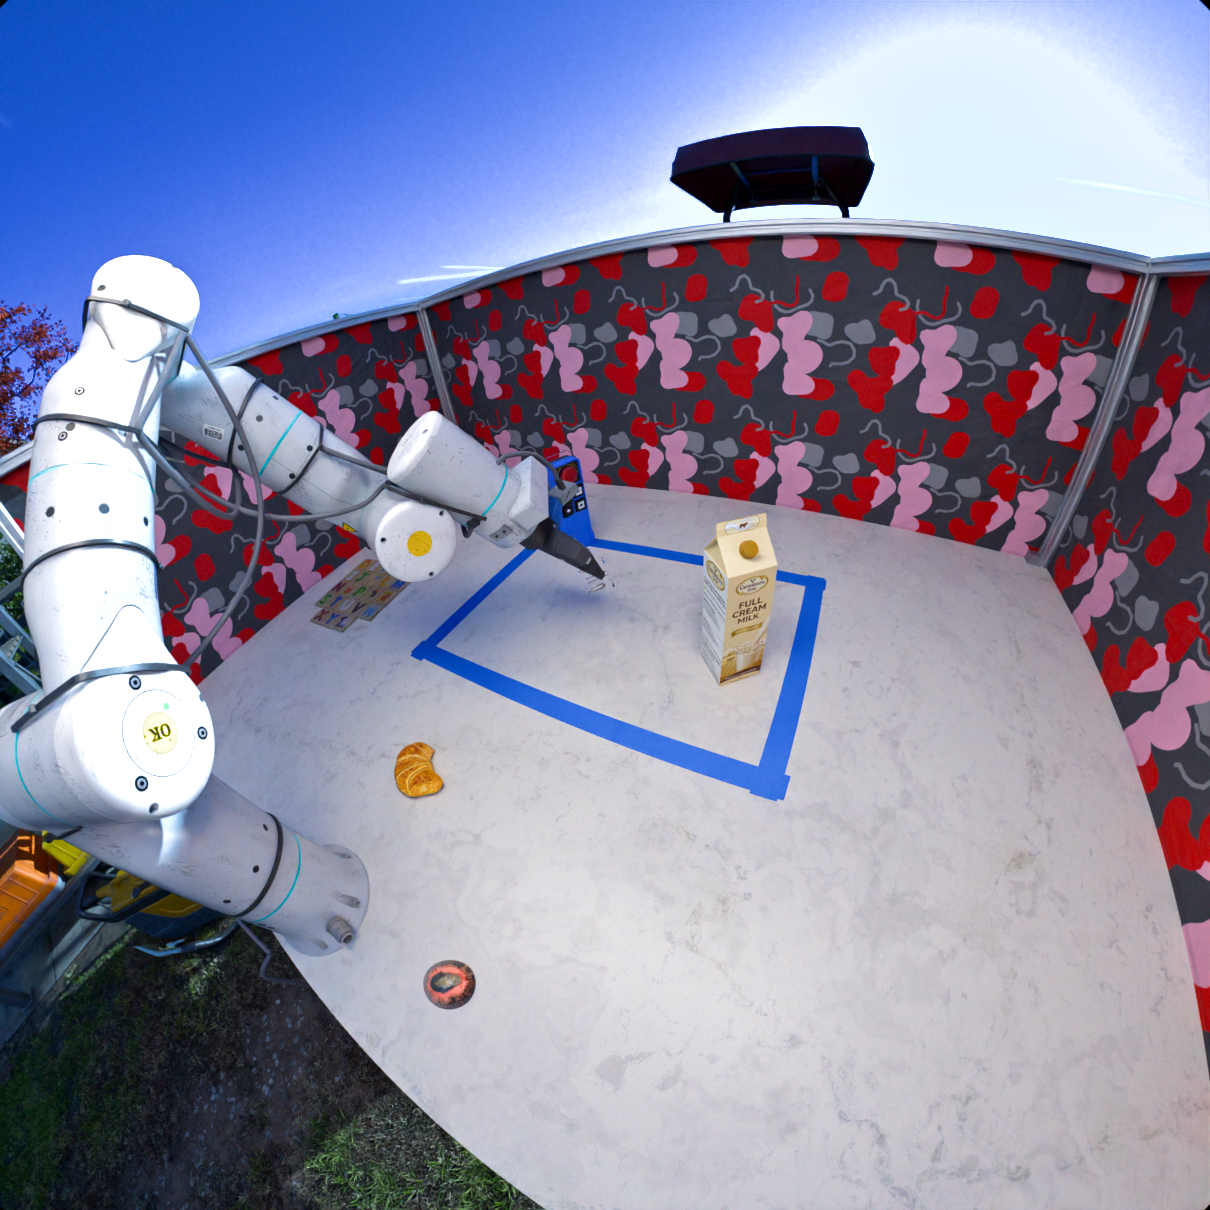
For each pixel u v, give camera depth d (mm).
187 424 293
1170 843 223
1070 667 478
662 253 739
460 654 750
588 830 469
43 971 609
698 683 625
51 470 142
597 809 490
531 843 462
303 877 333
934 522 816
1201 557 257
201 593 767
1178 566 298
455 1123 214
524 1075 254
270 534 912
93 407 163
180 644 732
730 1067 243
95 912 873
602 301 880
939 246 472
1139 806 282
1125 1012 144
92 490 164
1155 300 281
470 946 364
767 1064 238
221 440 322
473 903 404
